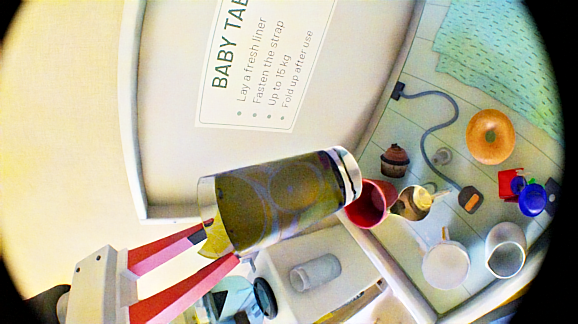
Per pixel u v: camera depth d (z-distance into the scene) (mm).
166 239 147
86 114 216
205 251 144
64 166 230
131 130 229
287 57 305
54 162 214
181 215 369
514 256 118
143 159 297
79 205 282
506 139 152
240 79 296
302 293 493
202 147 337
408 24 356
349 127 475
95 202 299
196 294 107
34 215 222
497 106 179
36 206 219
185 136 311
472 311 145
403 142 361
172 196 369
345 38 323
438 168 288
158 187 342
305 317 422
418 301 257
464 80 229
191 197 392
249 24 249
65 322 59
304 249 650
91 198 290
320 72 347
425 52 296
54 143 202
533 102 114
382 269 347
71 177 247
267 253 600
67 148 220
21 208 194
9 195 164
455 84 249
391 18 329
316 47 313
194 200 401
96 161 262
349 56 351
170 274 571
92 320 66
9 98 115
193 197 395
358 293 520
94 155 255
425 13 273
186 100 278
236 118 333
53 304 65
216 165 373
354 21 306
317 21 283
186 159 336
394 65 417
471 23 189
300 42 297
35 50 118
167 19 199
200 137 325
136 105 244
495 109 170
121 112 207
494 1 129
